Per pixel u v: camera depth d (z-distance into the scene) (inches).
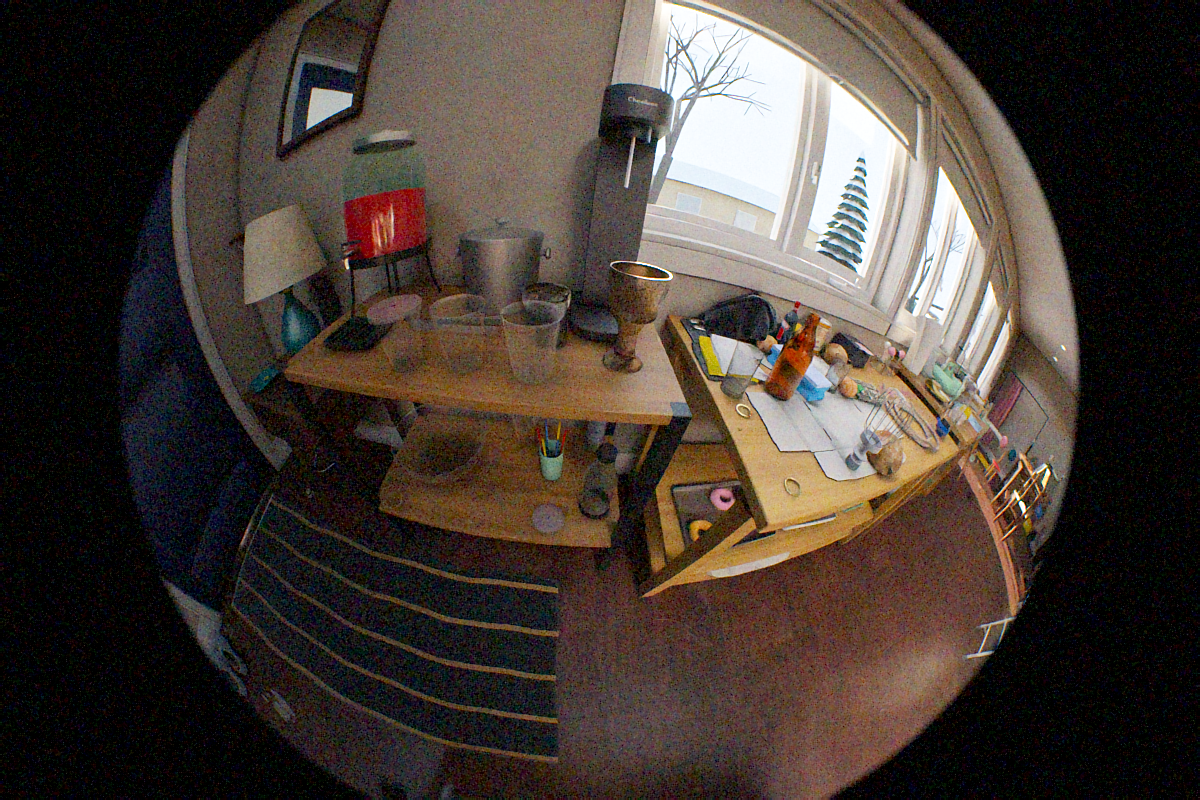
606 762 8.89
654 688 18.42
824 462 13.58
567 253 25.11
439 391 12.82
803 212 24.53
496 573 29.36
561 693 17.42
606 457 22.02
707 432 41.50
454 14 7.15
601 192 16.45
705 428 40.88
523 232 18.38
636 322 14.13
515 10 8.40
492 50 11.50
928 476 21.21
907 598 18.10
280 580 13.88
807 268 29.08
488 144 17.96
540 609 26.48
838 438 15.55
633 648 23.29
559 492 29.86
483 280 18.33
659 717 14.70
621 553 34.76
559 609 27.06
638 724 13.97
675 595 29.66
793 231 26.25
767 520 10.61
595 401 13.89
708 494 33.14
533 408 13.20
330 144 13.10
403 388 12.51
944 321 32.53
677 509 30.63
